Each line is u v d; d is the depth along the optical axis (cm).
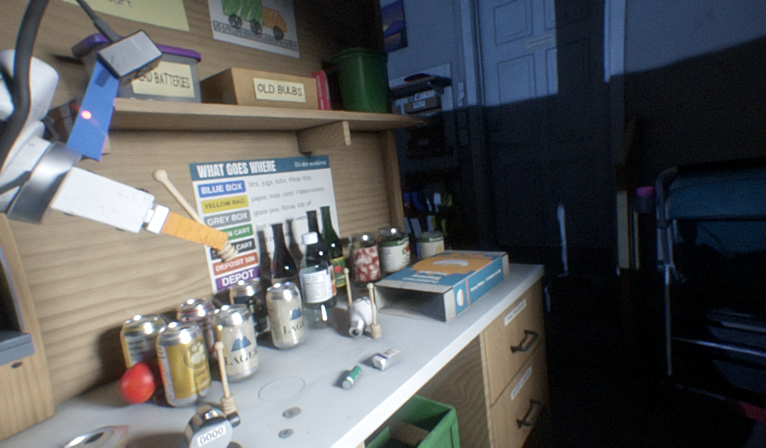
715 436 174.7
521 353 105.9
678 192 162.7
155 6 83.2
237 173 96.9
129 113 63.5
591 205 266.9
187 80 73.0
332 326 89.4
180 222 37.4
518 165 290.9
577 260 278.6
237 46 97.2
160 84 69.5
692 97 220.7
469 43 285.1
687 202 157.8
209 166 91.4
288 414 58.0
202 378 64.4
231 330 67.5
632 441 171.0
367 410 56.9
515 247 303.5
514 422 101.6
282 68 107.5
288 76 88.0
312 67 115.8
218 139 93.2
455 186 312.4
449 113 304.3
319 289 86.9
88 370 74.3
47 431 64.8
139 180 80.3
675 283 204.1
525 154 286.5
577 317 274.7
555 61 263.8
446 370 93.6
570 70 259.5
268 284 103.7
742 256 168.2
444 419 84.8
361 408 57.5
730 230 161.4
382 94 118.3
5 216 64.1
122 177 78.0
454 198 312.2
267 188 103.4
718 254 171.5
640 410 188.8
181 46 86.9
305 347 80.2
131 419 62.8
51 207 30.5
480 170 297.2
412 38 313.2
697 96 219.6
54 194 31.9
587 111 258.3
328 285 88.6
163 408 64.4
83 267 73.4
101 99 34.8
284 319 78.5
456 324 82.4
